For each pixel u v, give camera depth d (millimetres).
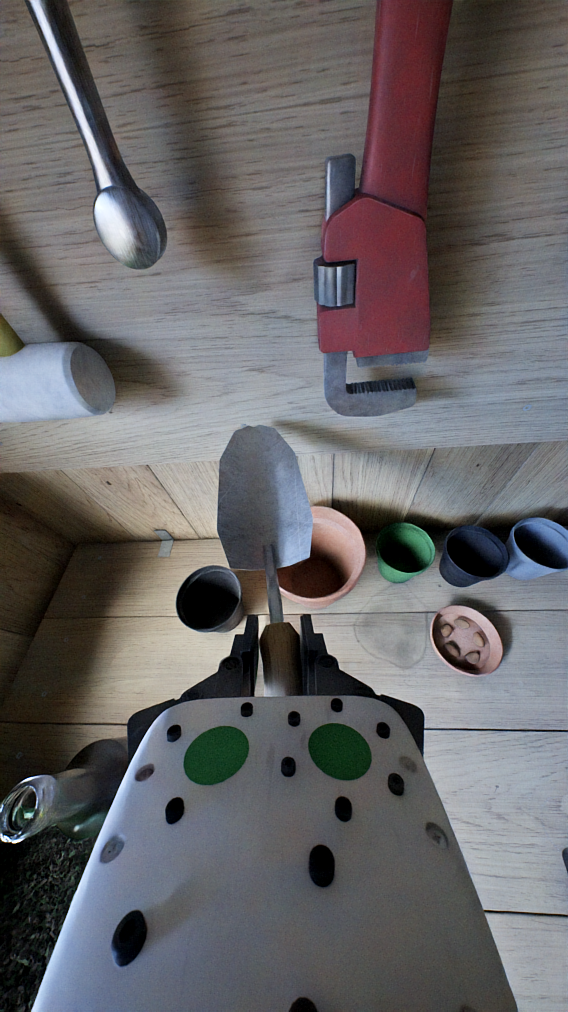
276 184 179
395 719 112
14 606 513
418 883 67
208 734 103
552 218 191
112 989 54
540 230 195
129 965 56
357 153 169
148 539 620
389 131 134
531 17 136
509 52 143
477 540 493
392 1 111
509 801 358
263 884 65
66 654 502
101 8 135
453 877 70
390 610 495
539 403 305
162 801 83
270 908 62
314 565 546
